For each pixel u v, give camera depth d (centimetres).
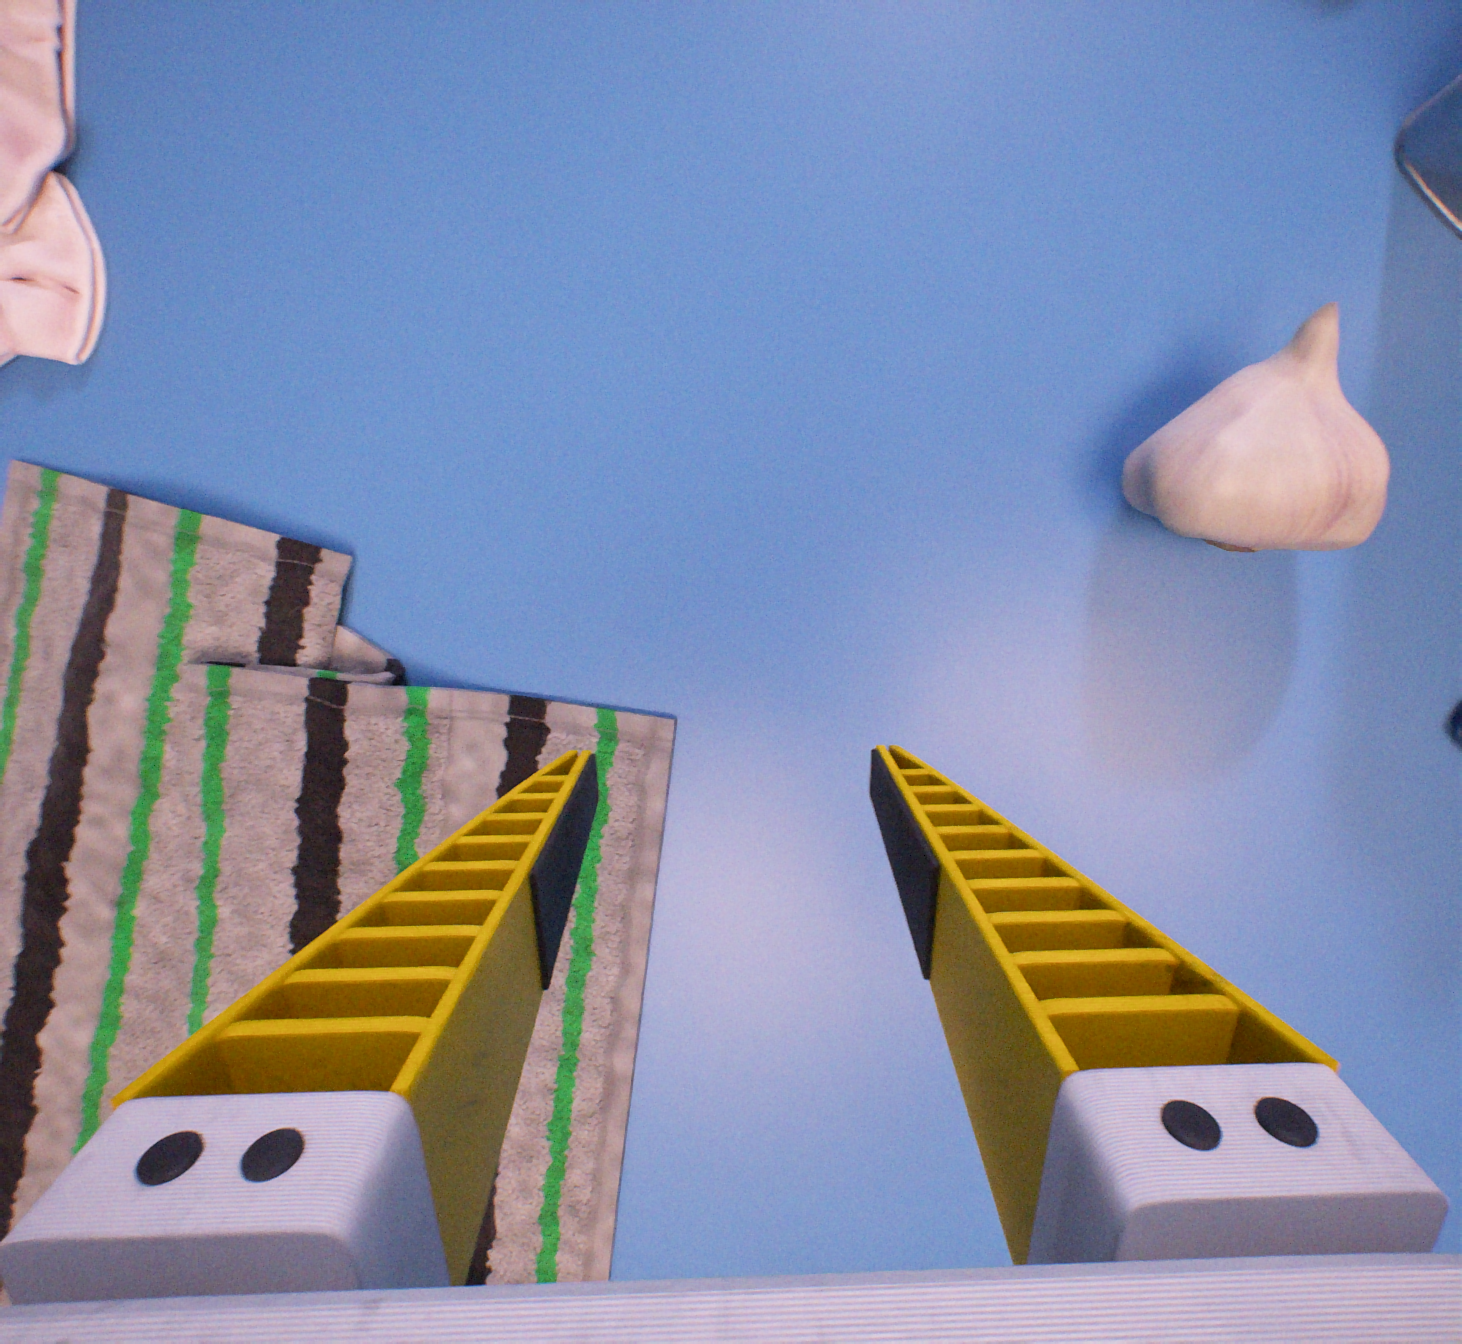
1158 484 22.0
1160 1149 6.2
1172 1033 7.9
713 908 28.6
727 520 27.3
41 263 27.8
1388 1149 6.2
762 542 27.3
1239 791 26.6
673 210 26.6
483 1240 30.2
